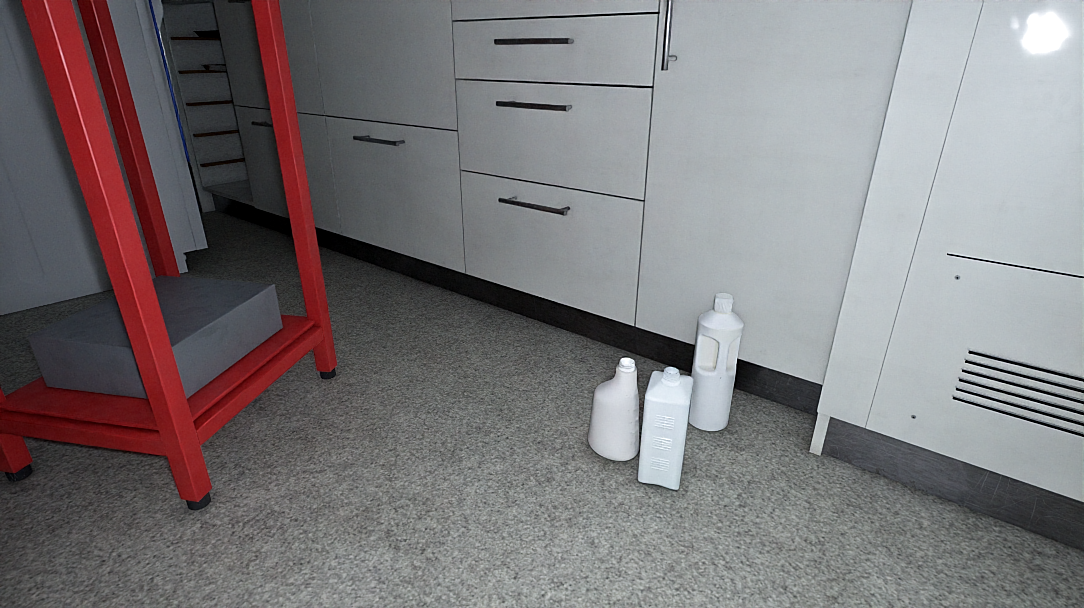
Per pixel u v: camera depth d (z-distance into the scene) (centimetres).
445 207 160.9
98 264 177.1
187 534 89.7
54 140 161.6
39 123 158.3
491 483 100.1
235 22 198.2
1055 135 71.8
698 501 96.1
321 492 98.1
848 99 92.4
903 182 83.4
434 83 148.4
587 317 148.3
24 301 166.5
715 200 111.5
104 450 108.5
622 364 99.0
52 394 98.9
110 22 110.4
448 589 80.5
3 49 149.1
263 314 115.4
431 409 120.7
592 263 134.9
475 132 144.9
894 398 93.5
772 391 122.7
